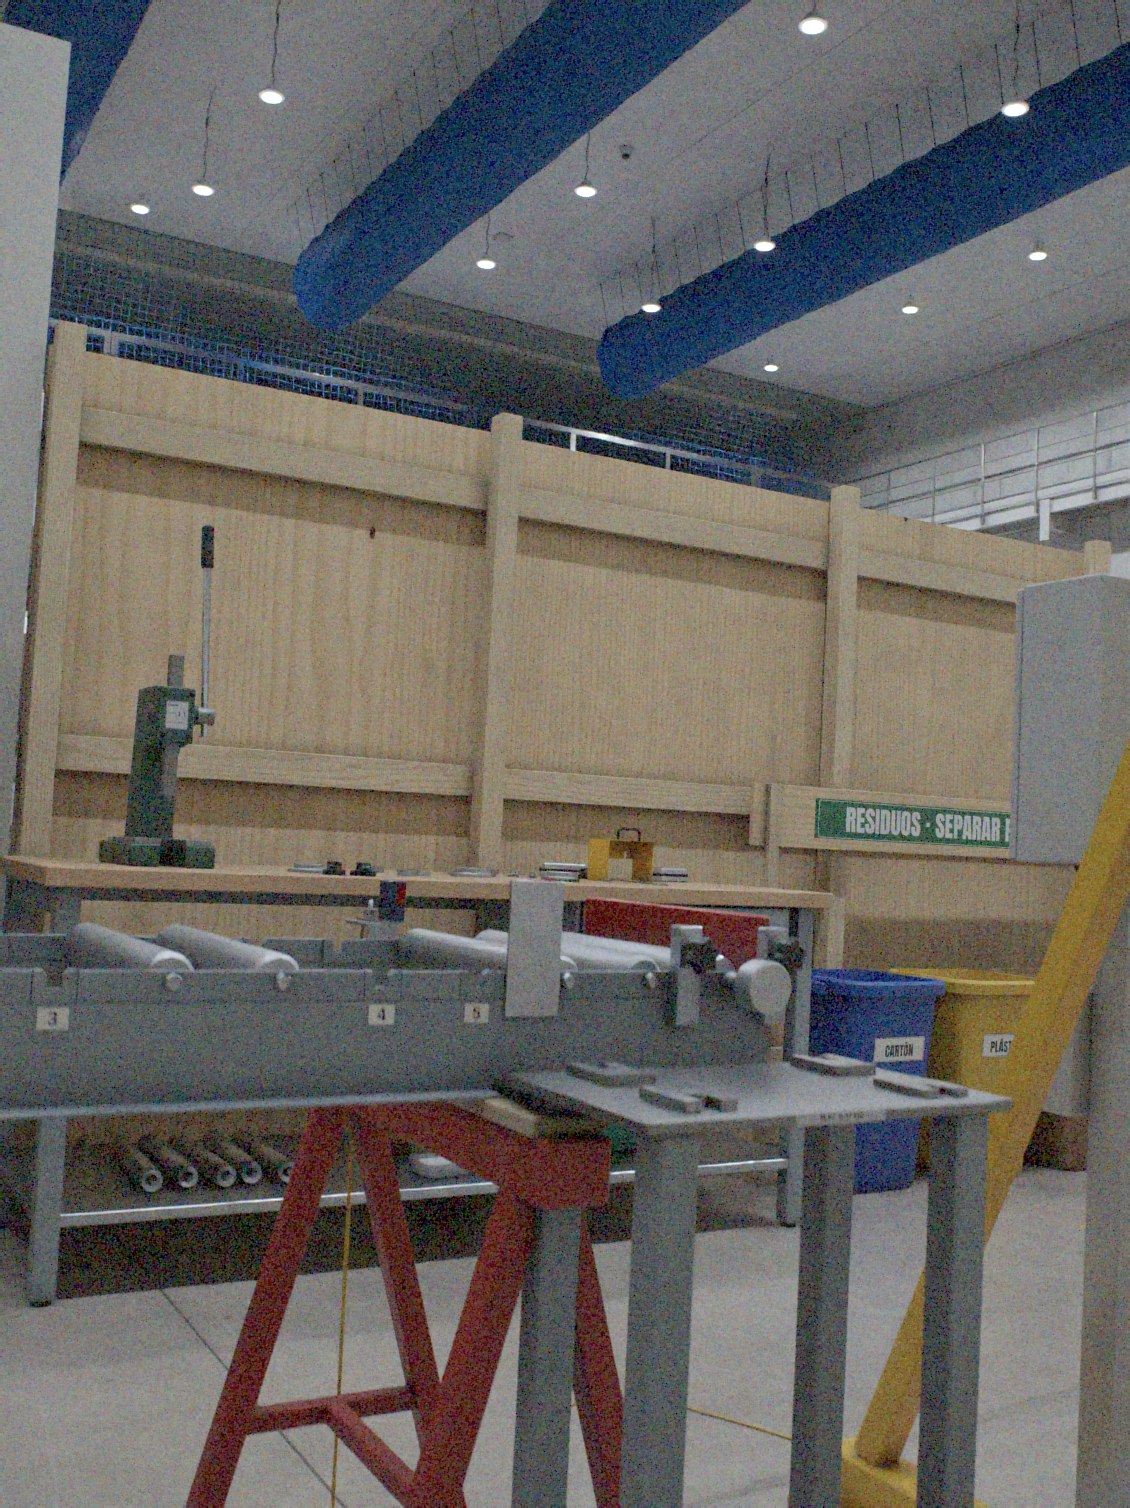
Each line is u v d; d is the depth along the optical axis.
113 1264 3.157
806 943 3.814
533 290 22.382
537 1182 1.291
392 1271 1.795
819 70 15.636
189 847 3.178
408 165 16.110
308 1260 3.267
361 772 4.052
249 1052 1.299
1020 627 2.090
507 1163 1.343
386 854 4.132
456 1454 1.287
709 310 19.462
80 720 3.726
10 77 3.654
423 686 4.204
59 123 3.711
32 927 3.541
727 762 4.728
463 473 4.289
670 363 20.781
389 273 17.851
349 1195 1.832
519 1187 1.319
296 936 3.993
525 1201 1.329
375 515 4.147
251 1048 1.300
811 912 3.826
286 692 4.001
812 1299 1.484
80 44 12.881
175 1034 1.267
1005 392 24.461
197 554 3.890
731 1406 2.522
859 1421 2.479
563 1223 1.329
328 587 4.070
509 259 21.227
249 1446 2.256
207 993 1.282
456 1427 1.288
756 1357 2.776
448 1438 1.284
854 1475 2.096
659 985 1.516
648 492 4.609
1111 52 13.680
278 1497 2.087
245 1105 1.270
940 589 5.154
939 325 22.970
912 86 15.871
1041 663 2.047
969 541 5.294
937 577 5.147
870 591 5.052
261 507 3.981
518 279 21.971
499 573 4.206
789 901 3.741
